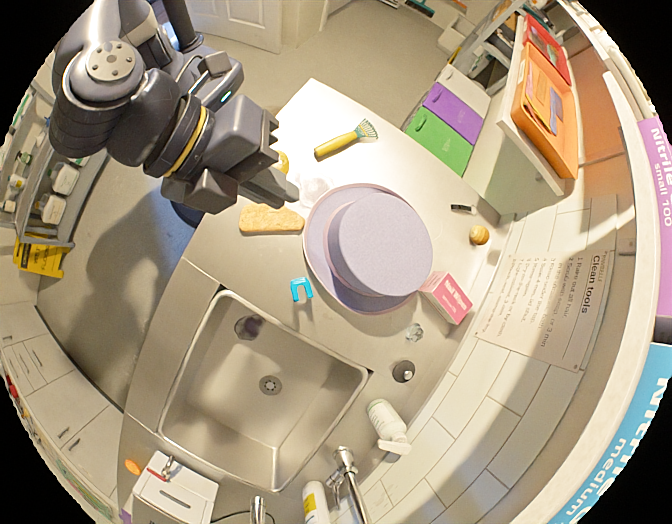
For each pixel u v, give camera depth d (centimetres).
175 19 30.5
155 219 126.3
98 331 116.3
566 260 33.6
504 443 26.4
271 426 70.1
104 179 117.9
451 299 50.4
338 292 51.8
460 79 97.3
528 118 32.6
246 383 69.2
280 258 50.9
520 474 19.6
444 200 57.2
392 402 54.6
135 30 17.0
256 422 69.3
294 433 67.6
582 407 18.1
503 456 24.8
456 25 148.4
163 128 12.1
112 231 120.1
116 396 116.5
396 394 54.8
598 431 5.3
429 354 56.2
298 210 51.6
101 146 11.1
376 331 54.0
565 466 5.8
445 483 29.9
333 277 52.0
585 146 35.0
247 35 123.8
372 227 41.8
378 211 42.0
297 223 49.8
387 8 154.6
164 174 15.5
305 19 116.0
